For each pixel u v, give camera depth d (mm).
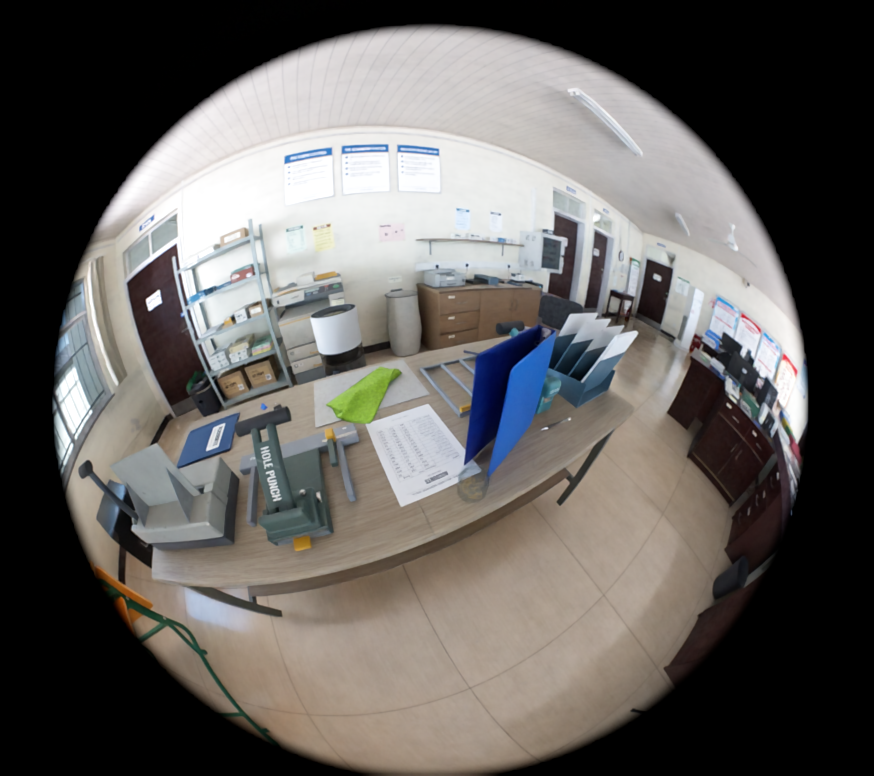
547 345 459
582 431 625
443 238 2129
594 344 620
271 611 602
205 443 586
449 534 875
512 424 473
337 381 879
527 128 1075
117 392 797
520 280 2684
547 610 705
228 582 267
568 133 909
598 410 698
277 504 351
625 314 4411
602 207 2696
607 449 1462
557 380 627
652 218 2200
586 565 846
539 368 473
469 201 2130
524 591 812
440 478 528
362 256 2125
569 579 810
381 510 466
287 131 792
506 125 1111
